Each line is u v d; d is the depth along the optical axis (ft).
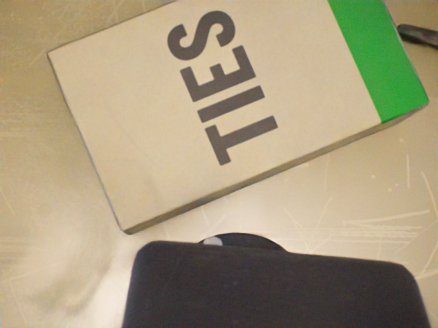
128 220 0.837
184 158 0.844
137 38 0.854
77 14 0.972
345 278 0.361
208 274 0.355
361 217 0.960
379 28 0.862
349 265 0.370
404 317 0.342
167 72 0.851
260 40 0.857
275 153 0.847
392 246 0.958
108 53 0.851
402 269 0.373
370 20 0.862
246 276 0.356
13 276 0.943
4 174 0.953
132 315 0.331
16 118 0.959
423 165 0.967
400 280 0.364
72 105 0.846
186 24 0.856
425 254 0.958
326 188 0.962
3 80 0.962
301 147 0.848
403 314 0.343
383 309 0.345
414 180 0.966
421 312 0.349
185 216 0.954
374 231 0.959
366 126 0.852
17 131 0.958
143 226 0.887
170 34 0.855
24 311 0.940
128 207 0.838
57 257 0.946
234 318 0.331
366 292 0.354
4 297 0.941
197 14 0.858
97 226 0.951
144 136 0.845
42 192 0.952
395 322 0.338
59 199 0.952
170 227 0.953
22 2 0.971
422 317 0.345
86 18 0.971
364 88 0.856
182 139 0.846
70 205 0.952
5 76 0.963
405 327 0.336
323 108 0.853
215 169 0.844
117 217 0.838
